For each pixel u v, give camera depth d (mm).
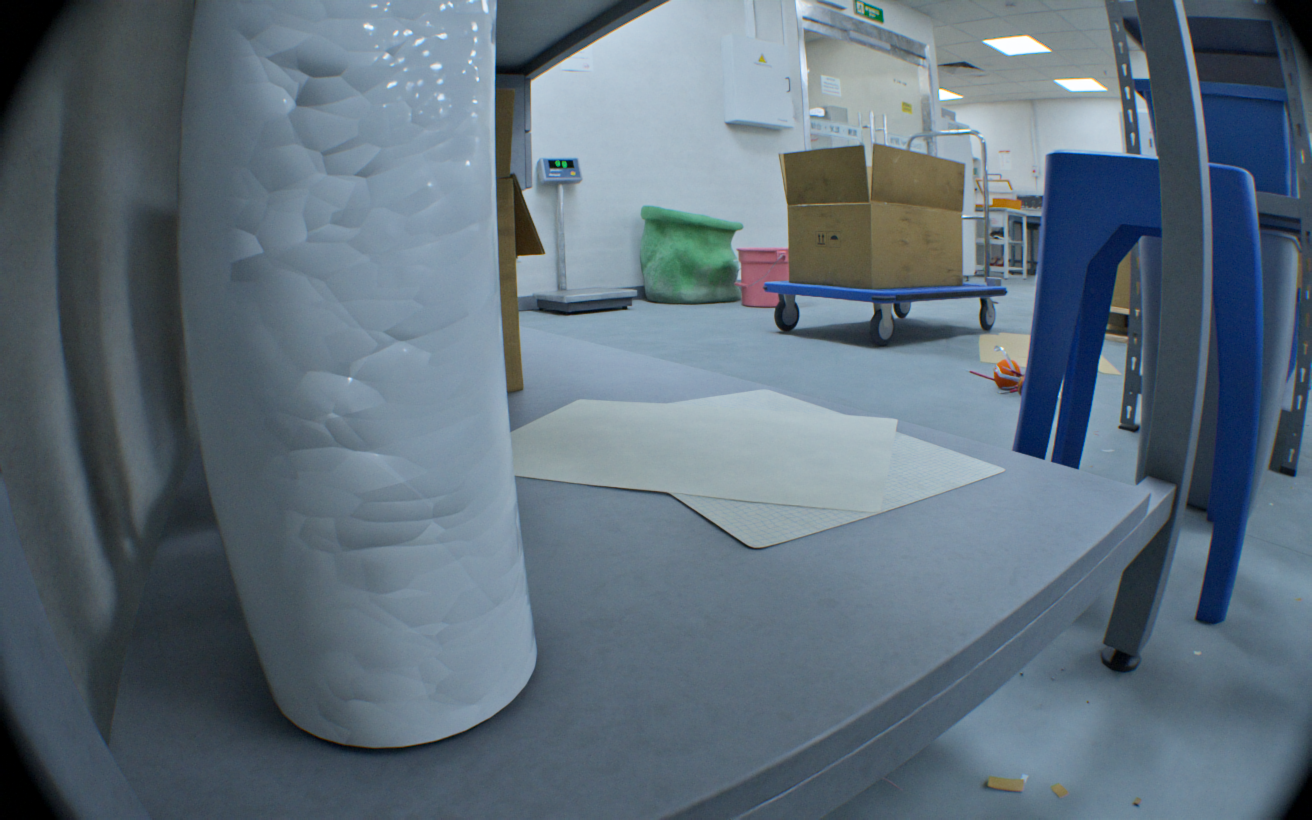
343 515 163
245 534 163
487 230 191
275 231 141
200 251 144
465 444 186
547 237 3692
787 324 2534
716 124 4119
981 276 7096
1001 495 379
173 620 242
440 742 192
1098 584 324
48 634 93
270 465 156
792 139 4471
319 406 155
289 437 154
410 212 159
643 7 937
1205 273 368
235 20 125
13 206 179
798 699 215
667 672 235
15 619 77
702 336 2465
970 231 5892
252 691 204
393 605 174
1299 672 362
